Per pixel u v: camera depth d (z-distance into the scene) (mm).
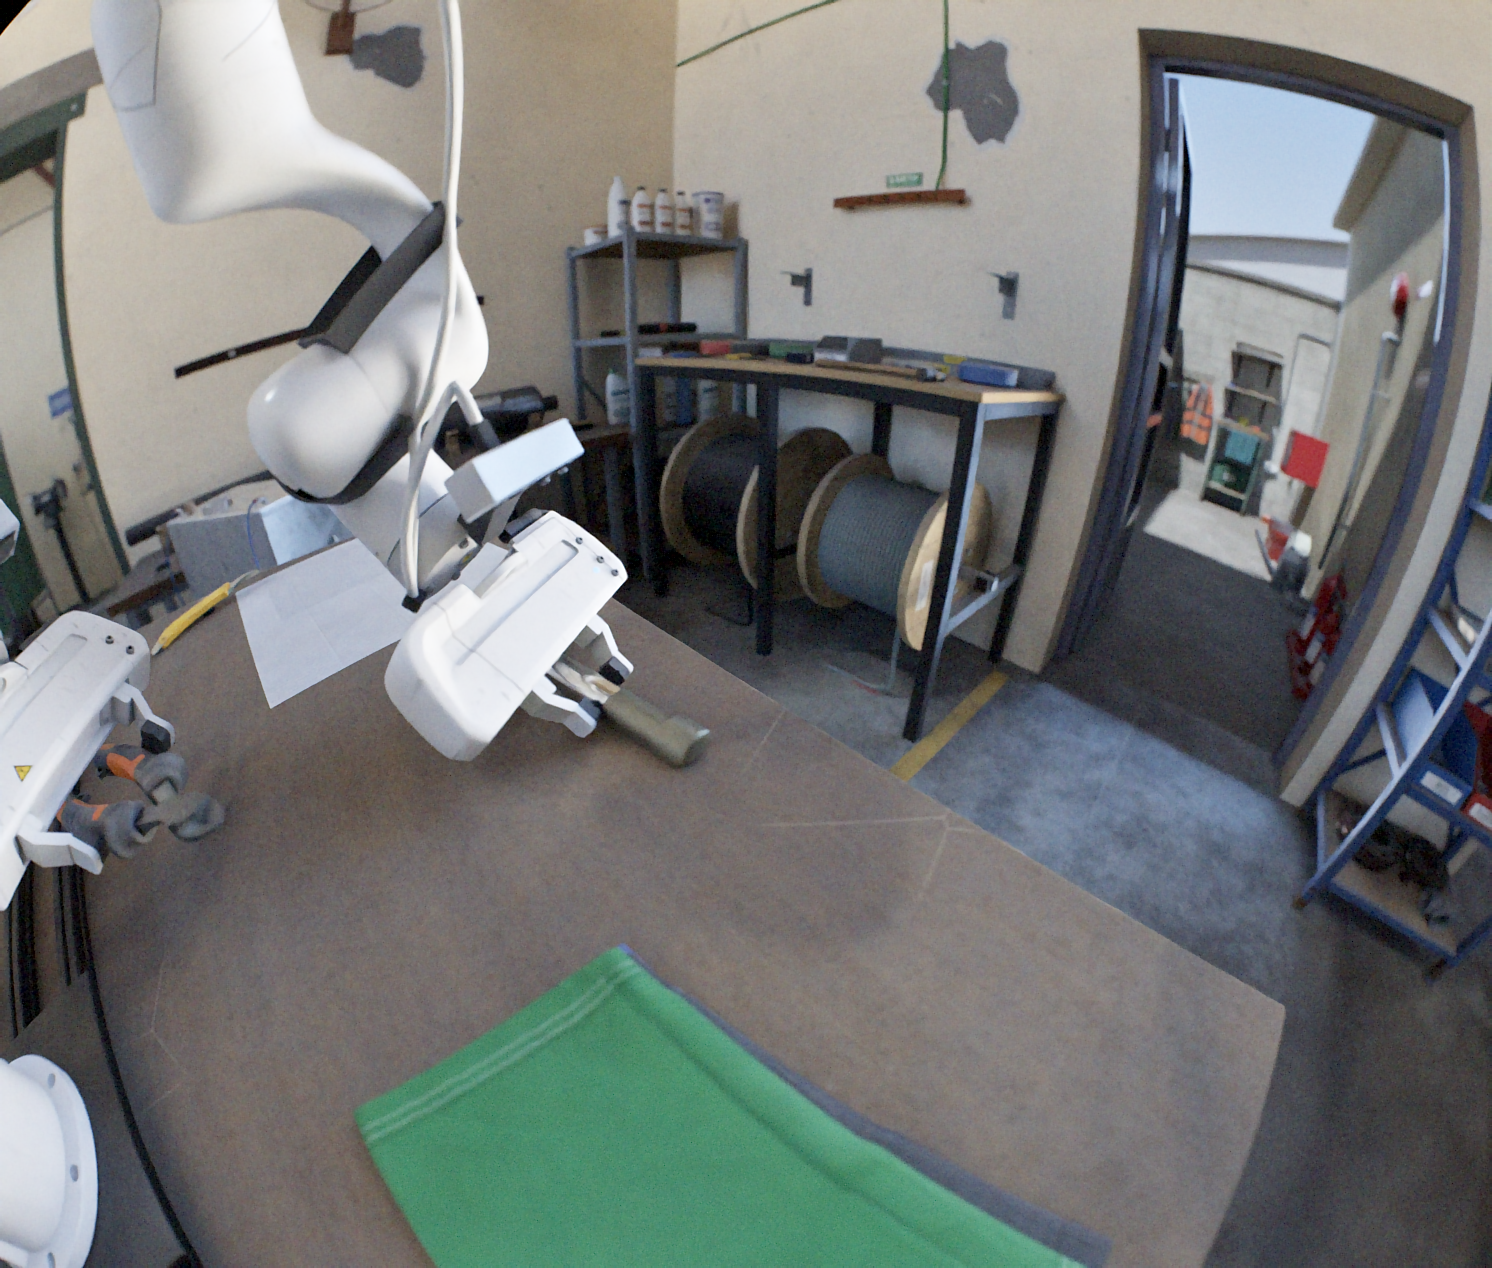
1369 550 1611
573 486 2369
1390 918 689
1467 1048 379
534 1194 121
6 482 1374
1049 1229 112
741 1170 136
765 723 362
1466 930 634
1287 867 1010
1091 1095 158
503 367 1882
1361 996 651
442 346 214
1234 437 3739
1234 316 3523
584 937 228
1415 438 718
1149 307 1145
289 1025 160
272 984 174
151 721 188
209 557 779
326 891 226
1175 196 958
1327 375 3019
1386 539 873
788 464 1652
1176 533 3291
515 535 357
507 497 242
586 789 307
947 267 1391
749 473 1708
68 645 154
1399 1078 443
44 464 1699
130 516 1023
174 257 779
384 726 342
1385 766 924
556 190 1630
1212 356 3885
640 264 2061
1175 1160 124
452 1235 100
